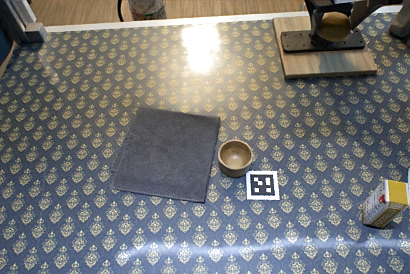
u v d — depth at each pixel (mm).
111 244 600
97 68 850
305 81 791
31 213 641
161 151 694
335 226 598
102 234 611
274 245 585
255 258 574
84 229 618
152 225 616
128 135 723
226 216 618
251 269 565
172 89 798
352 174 652
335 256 570
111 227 617
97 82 823
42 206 648
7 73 856
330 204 621
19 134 747
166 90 797
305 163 671
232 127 728
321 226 599
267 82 795
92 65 857
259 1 2138
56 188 668
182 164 675
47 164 700
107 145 718
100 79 828
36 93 813
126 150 700
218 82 803
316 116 733
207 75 817
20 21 875
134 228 614
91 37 918
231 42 879
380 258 564
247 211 621
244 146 662
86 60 868
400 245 574
